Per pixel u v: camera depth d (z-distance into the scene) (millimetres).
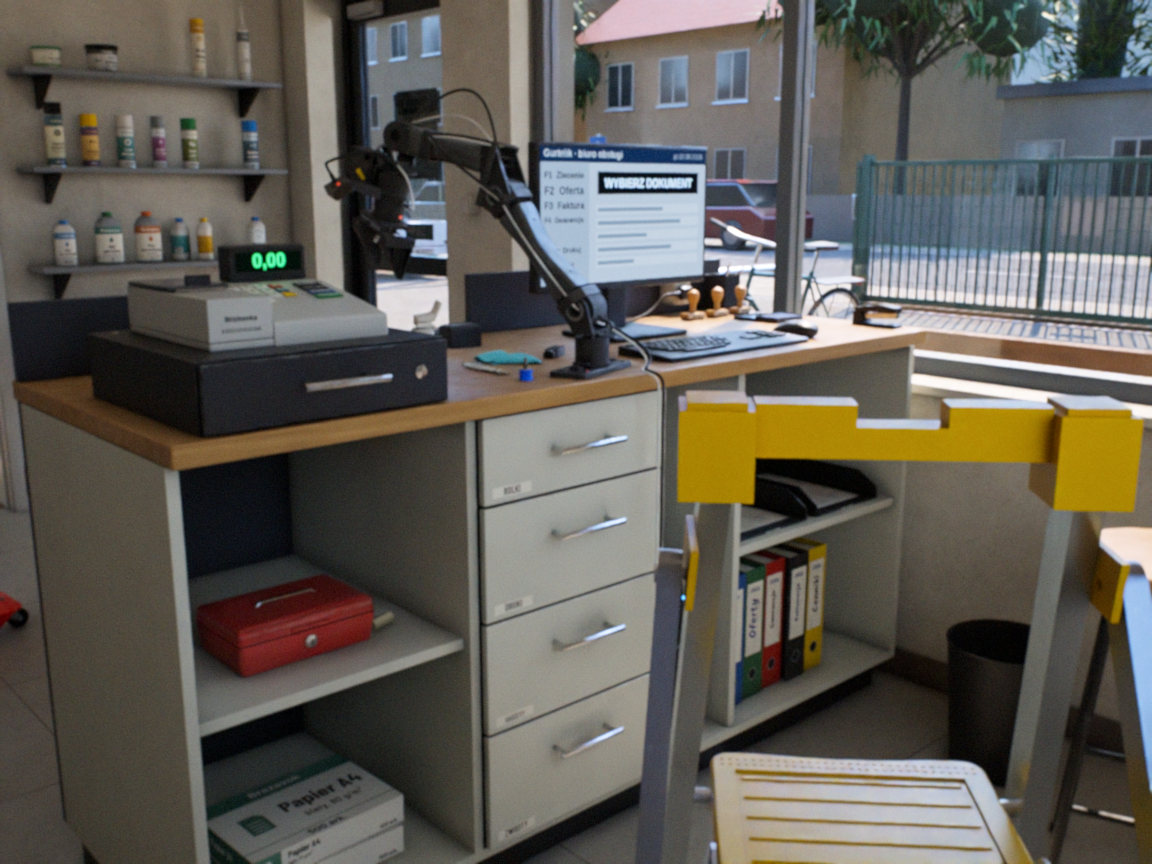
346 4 4855
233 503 2269
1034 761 1014
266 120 4963
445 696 2011
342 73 4935
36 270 4321
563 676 2068
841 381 2887
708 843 2238
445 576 1954
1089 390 2620
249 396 1552
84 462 1752
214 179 4848
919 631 2939
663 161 2577
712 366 2192
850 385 2868
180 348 1634
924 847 984
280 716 2424
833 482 2900
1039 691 980
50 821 2314
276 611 1839
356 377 1663
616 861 2178
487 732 1967
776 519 2615
